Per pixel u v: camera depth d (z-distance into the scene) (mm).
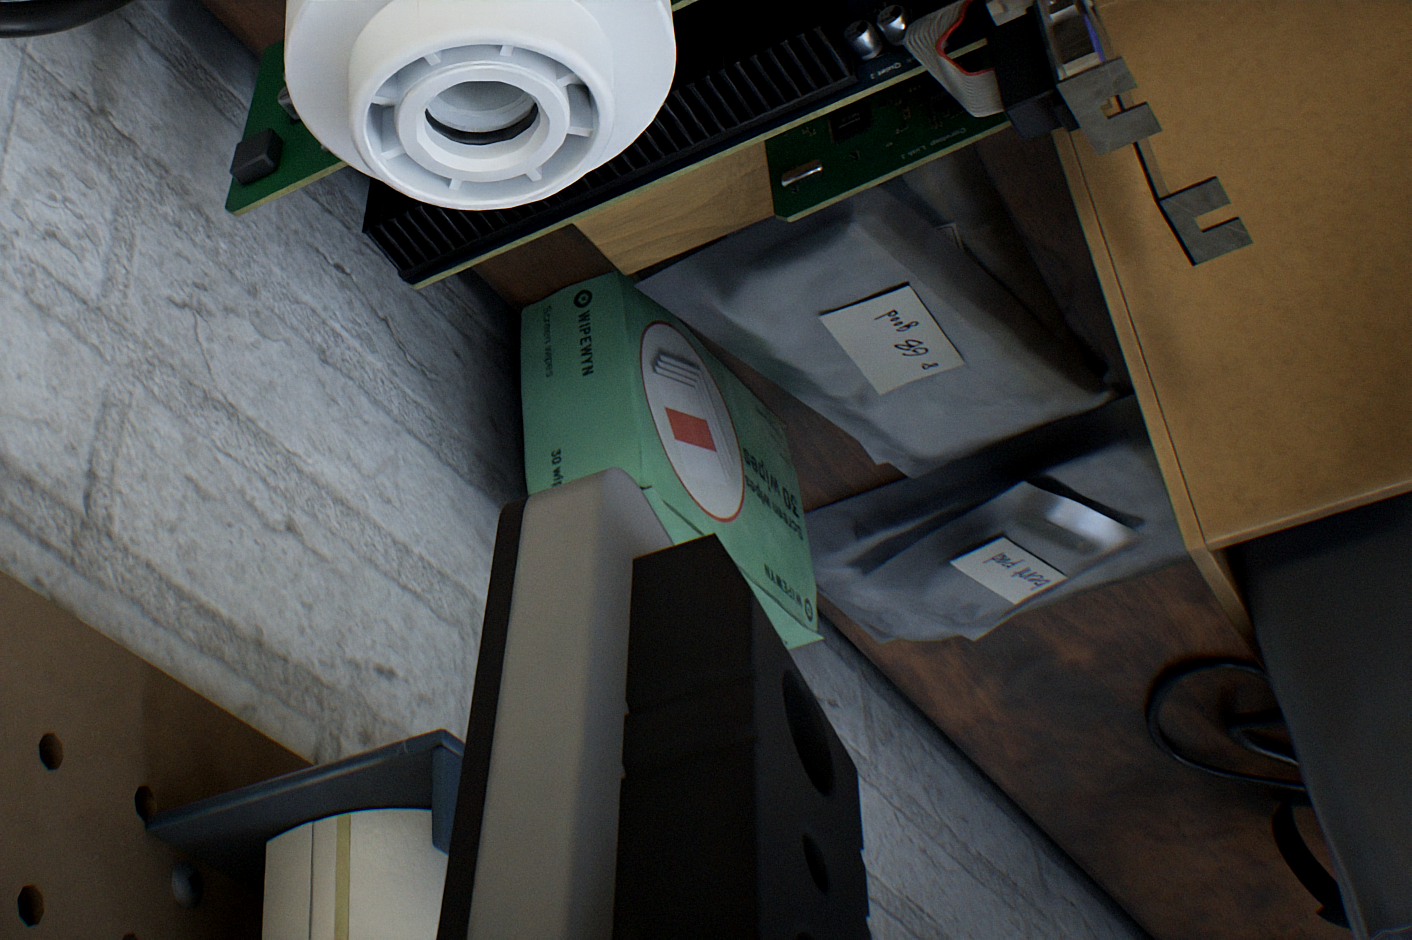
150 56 475
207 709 356
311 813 323
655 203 497
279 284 486
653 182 397
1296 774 811
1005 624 713
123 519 393
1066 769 805
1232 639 723
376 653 457
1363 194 407
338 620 448
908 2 390
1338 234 405
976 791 839
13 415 376
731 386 586
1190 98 445
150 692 344
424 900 310
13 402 377
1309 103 427
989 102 345
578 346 543
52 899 303
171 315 438
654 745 92
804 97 381
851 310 540
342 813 323
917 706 814
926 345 556
